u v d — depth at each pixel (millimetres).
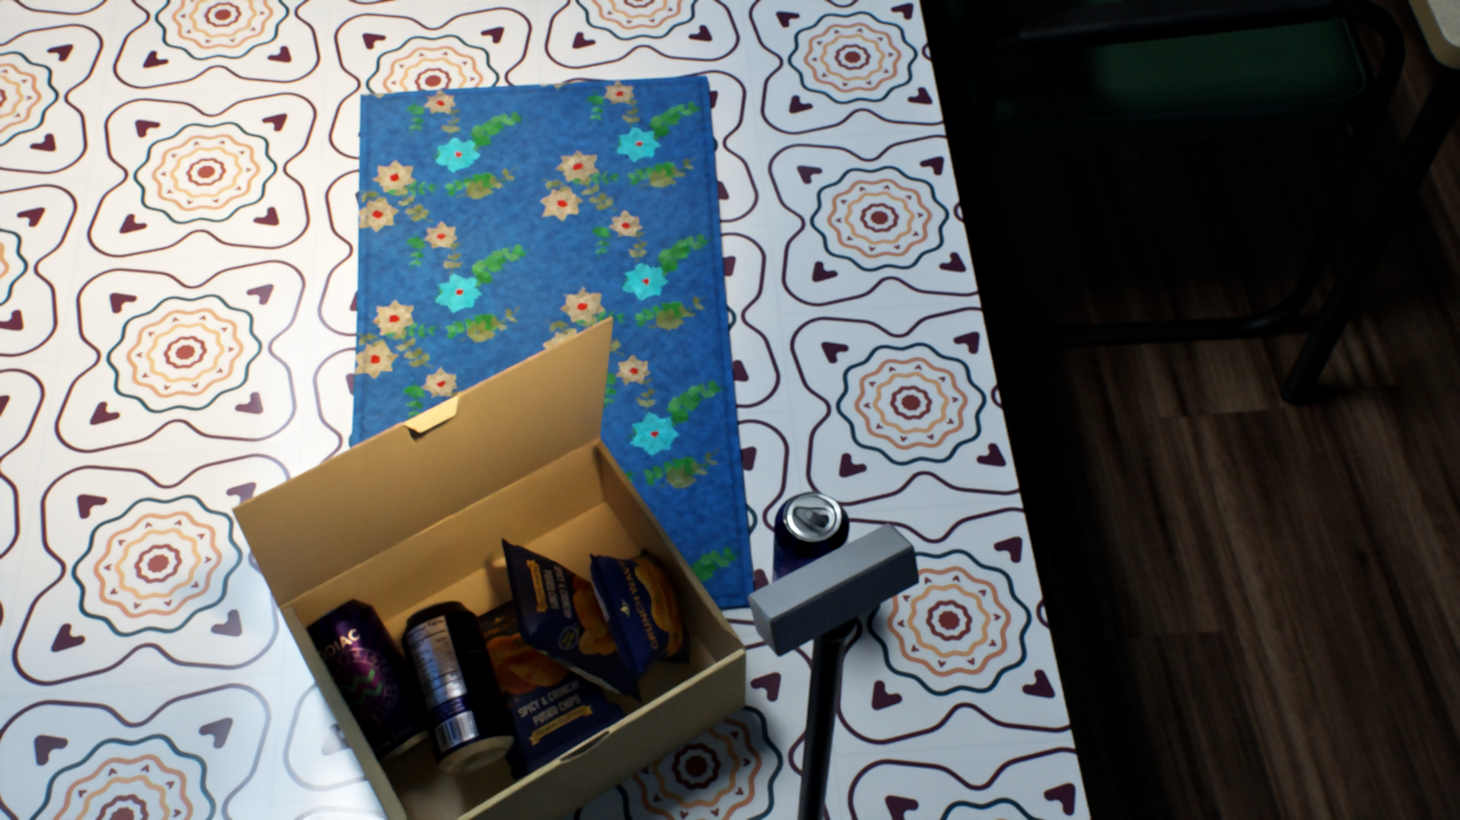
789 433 1489
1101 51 2192
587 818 1293
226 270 1594
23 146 1680
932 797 1302
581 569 1405
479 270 1588
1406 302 2553
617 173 1656
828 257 1601
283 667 1365
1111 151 2728
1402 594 2281
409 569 1341
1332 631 2250
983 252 2613
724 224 1625
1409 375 2479
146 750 1328
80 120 1699
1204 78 2173
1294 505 2357
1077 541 2325
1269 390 2465
